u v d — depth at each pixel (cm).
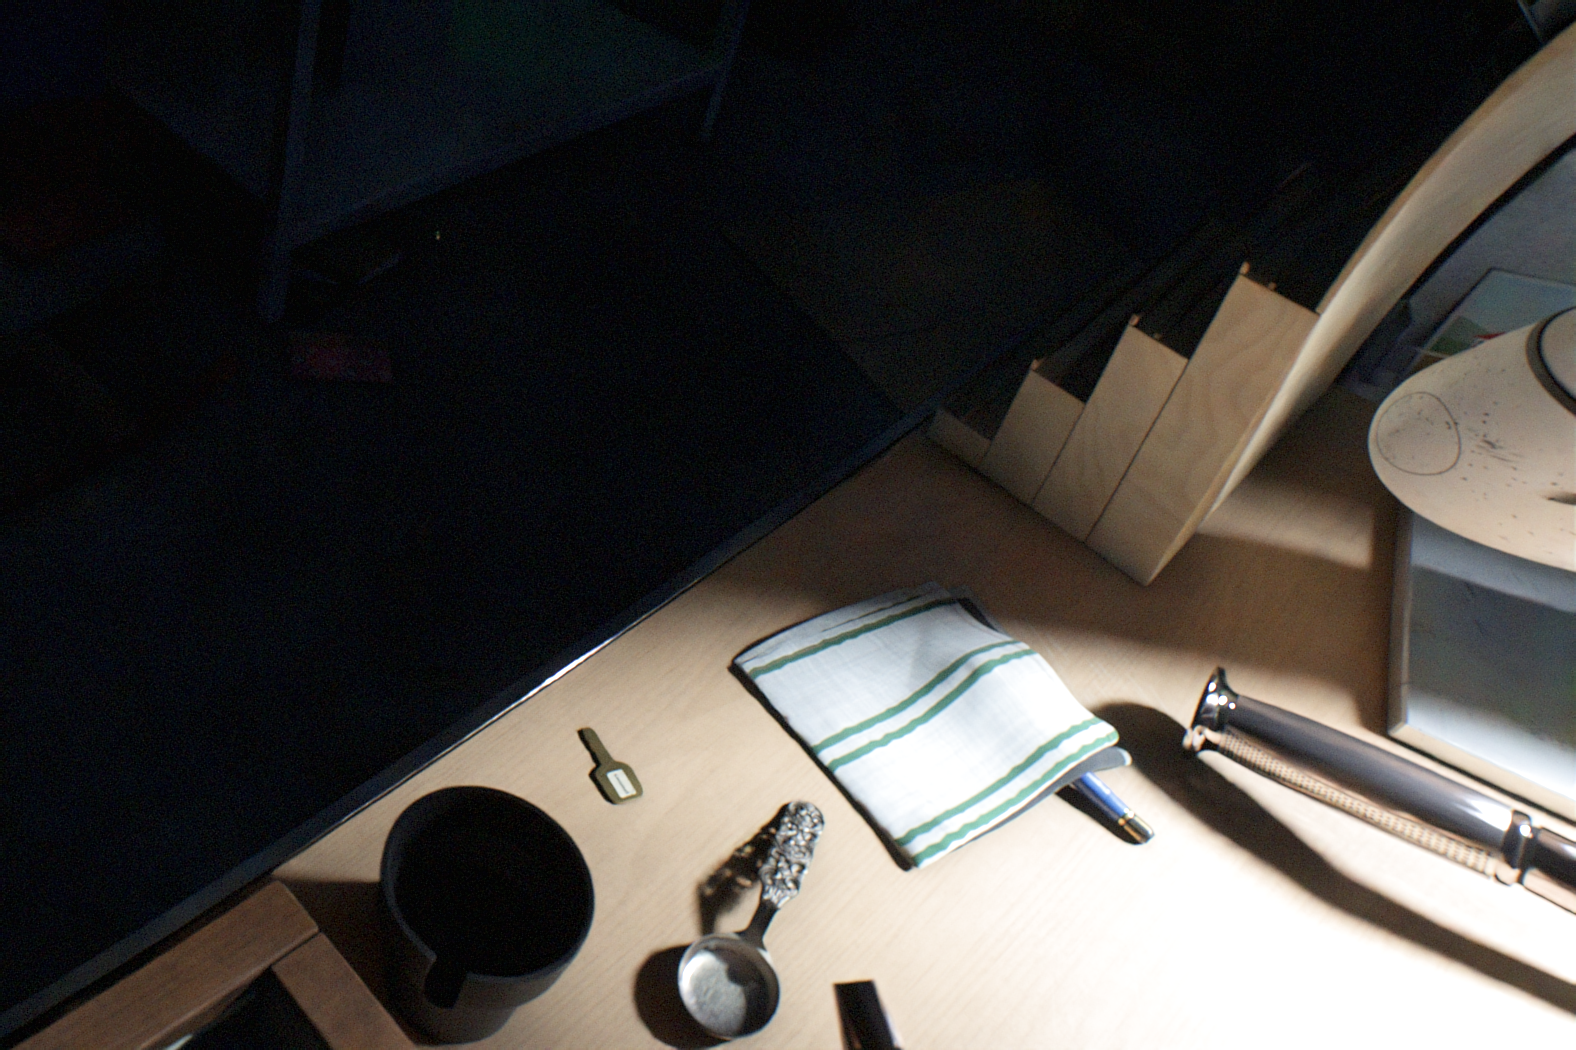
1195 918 70.3
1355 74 356.4
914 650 83.9
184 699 188.0
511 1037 66.0
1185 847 73.6
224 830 172.3
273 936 58.7
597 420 236.2
